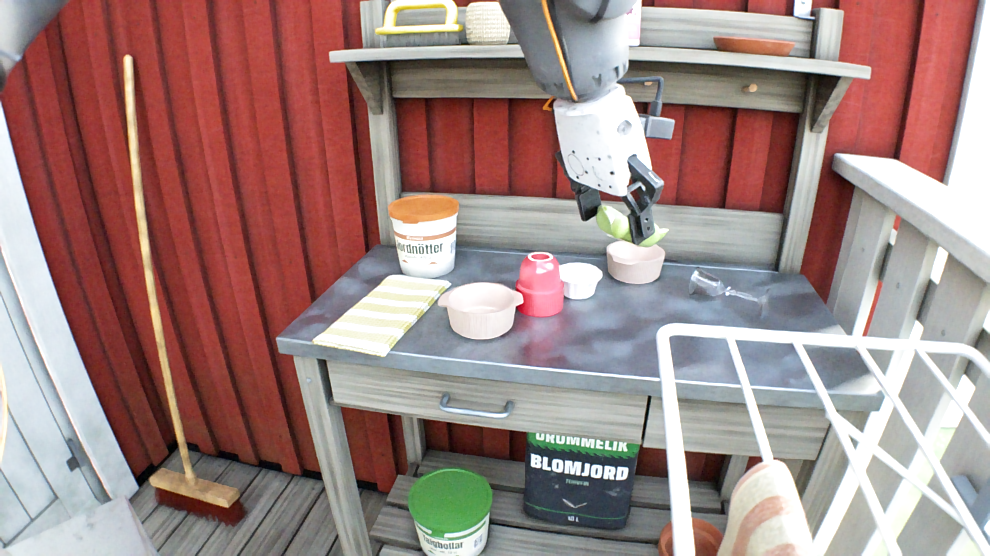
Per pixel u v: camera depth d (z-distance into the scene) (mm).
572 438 1101
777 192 1013
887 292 745
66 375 1286
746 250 1031
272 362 1463
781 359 737
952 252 550
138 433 1589
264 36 1063
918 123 872
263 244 1317
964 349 485
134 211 1336
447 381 805
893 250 733
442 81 1013
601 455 1101
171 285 1447
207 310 1426
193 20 1074
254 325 1410
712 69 904
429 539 1089
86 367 1380
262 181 1240
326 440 917
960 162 875
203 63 1115
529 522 1227
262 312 1402
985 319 523
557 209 1078
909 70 855
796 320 838
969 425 510
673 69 919
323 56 1059
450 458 1428
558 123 578
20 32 274
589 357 756
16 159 1109
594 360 749
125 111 1234
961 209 622
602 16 413
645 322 844
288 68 1106
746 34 865
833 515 861
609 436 789
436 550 1100
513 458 1451
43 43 1112
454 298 846
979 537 281
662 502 1267
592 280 892
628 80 577
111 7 1117
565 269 950
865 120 915
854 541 741
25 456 1194
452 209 963
